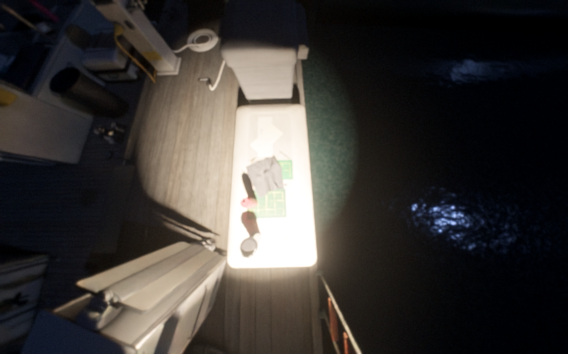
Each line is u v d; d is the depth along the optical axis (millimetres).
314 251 760
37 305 1122
